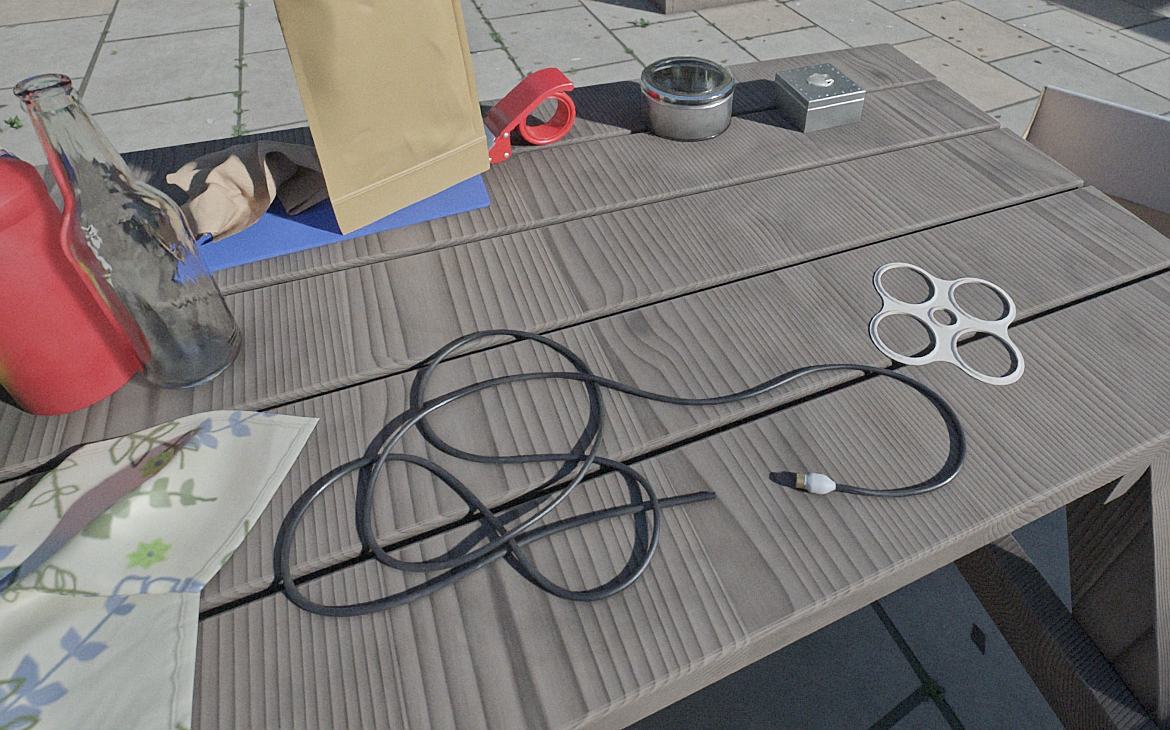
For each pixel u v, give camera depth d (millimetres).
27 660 373
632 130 885
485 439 510
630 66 2635
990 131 939
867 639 1061
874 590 456
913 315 640
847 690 1004
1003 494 500
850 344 608
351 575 427
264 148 673
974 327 633
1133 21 3387
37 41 2507
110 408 512
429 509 464
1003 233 754
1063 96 2037
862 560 455
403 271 648
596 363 574
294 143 812
